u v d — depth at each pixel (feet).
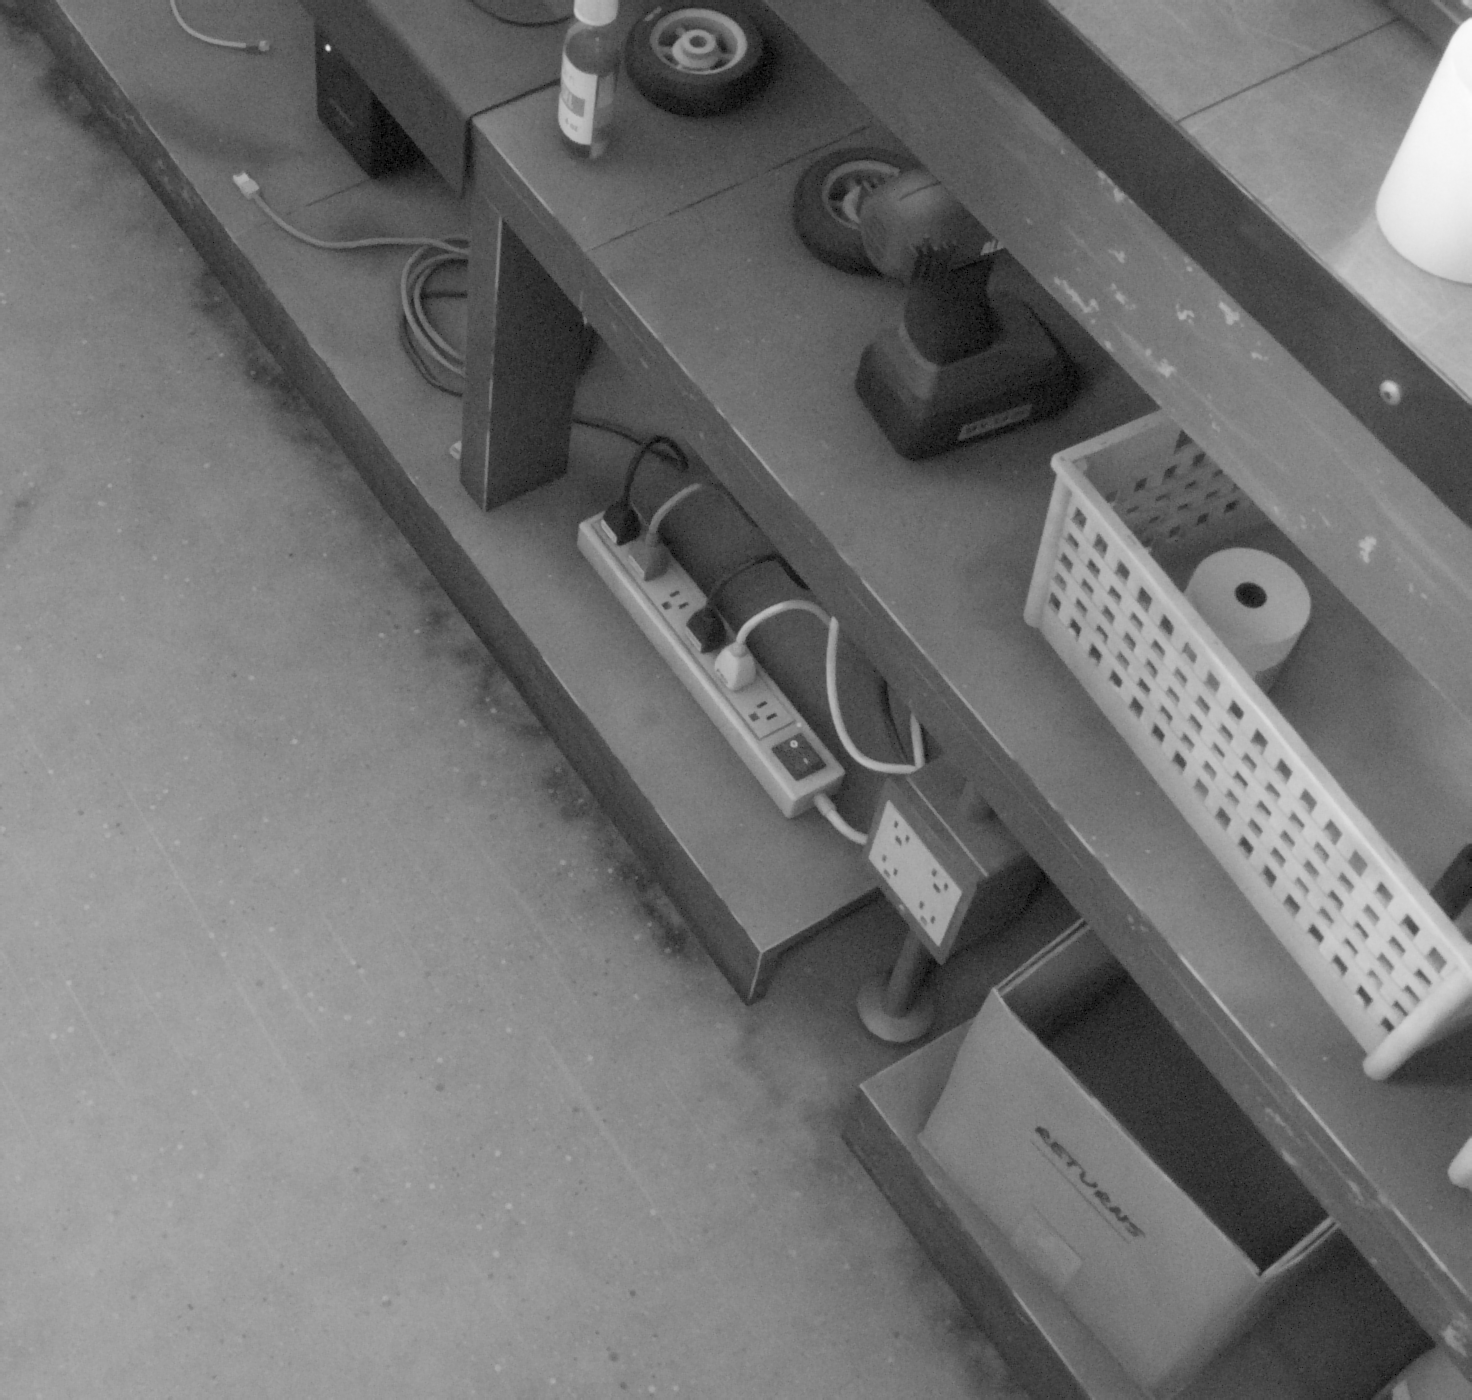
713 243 5.298
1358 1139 4.151
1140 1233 4.907
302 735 6.531
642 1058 6.017
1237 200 3.171
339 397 6.881
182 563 6.845
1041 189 3.567
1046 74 3.410
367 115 7.028
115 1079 5.970
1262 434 3.360
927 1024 6.033
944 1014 6.092
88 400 7.173
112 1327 5.625
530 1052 6.022
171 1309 5.650
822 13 3.878
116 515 6.937
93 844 6.338
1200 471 4.592
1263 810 4.236
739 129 5.495
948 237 4.422
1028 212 3.619
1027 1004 5.175
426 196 7.222
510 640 6.481
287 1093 5.954
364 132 7.103
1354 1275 5.405
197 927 6.206
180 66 7.520
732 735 6.112
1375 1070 4.184
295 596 6.786
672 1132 5.909
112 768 6.467
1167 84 3.259
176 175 7.356
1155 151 3.274
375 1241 5.747
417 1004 6.092
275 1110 5.929
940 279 4.559
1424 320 3.028
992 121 3.601
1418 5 3.272
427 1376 5.570
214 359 7.267
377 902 6.252
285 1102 5.941
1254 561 4.491
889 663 4.851
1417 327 3.021
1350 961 4.160
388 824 6.381
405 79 5.698
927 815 5.238
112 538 6.892
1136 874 4.434
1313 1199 5.483
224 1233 5.754
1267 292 3.196
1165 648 4.296
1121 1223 4.957
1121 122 3.311
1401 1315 5.356
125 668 6.646
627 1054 6.022
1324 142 3.201
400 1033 6.047
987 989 6.132
